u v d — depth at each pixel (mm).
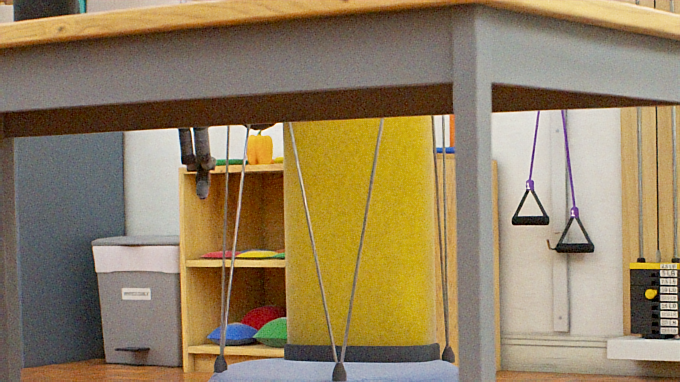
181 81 2070
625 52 2209
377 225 3480
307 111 2780
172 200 5647
